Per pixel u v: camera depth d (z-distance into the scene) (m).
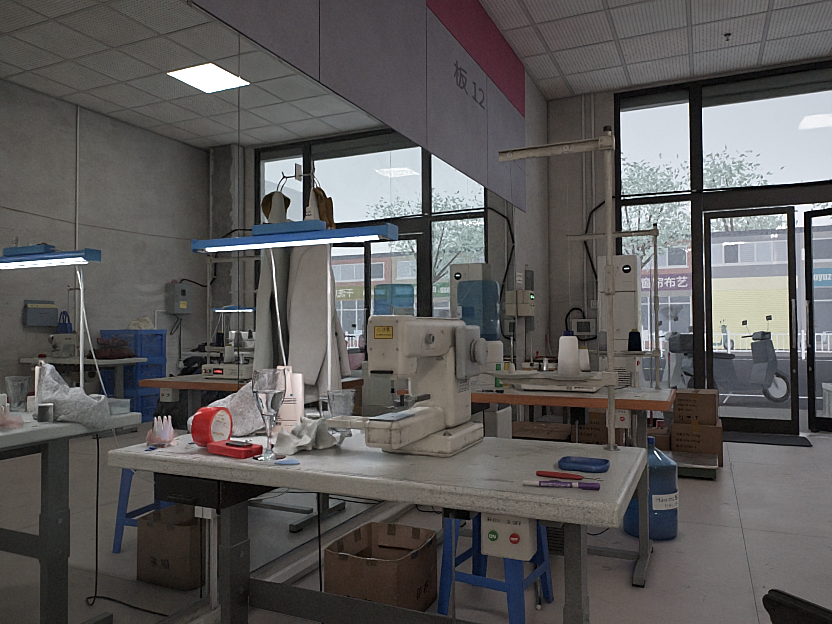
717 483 4.237
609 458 1.413
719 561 2.832
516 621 2.175
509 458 1.419
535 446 1.560
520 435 4.798
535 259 6.525
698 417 4.831
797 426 6.059
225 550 1.724
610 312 1.518
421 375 1.550
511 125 5.747
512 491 1.133
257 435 1.744
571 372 1.536
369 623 1.623
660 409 2.507
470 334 1.550
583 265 6.915
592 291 6.869
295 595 1.720
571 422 2.996
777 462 4.878
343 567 2.221
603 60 6.086
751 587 2.549
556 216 7.051
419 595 2.280
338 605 1.663
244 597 1.766
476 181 4.842
